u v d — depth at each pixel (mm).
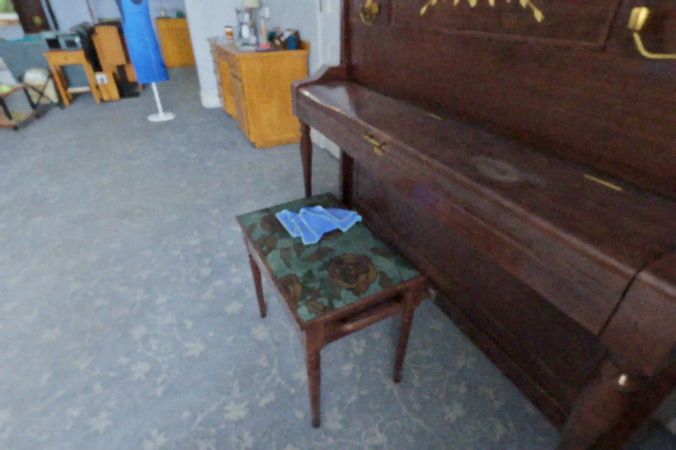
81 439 1036
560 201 646
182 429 1060
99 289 1569
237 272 1666
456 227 800
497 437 1040
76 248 1827
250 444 1024
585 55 719
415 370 1227
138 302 1502
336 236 1032
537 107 837
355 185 1831
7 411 1106
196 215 2103
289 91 2905
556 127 807
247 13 3050
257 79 2752
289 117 3012
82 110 4070
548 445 1021
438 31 1055
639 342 502
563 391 971
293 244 997
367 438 1038
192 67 6585
